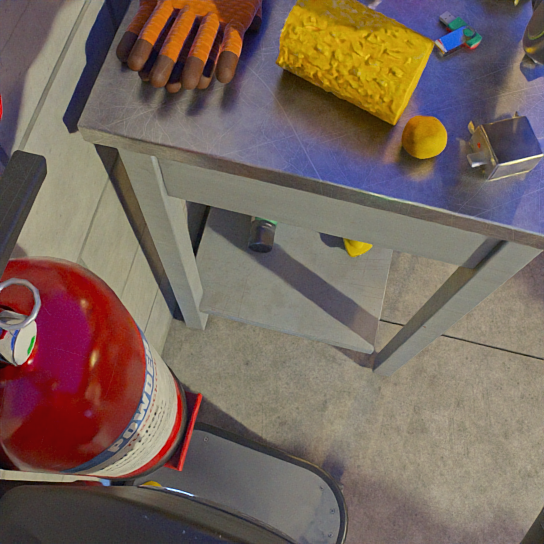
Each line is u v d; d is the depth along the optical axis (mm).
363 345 1204
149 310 1166
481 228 576
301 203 688
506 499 1292
